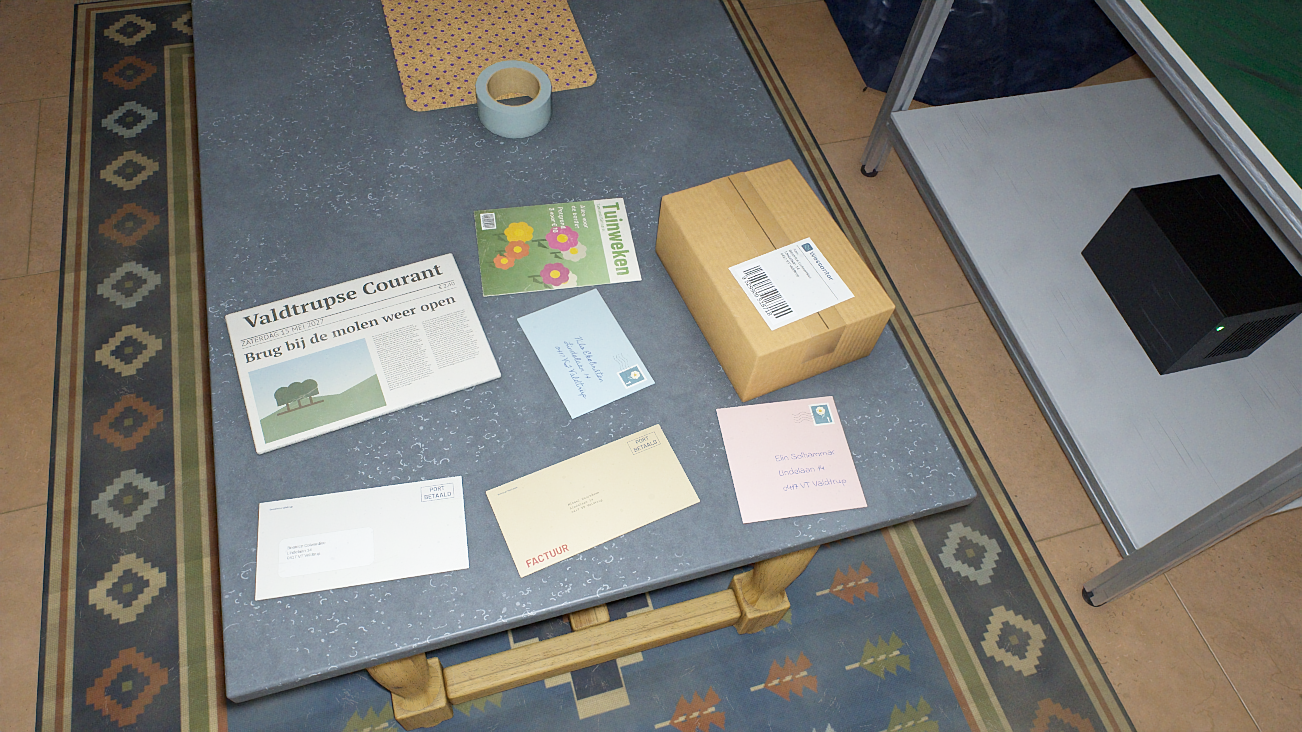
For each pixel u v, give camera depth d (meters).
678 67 1.397
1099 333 1.870
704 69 1.399
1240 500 1.386
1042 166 2.128
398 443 1.014
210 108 1.272
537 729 1.584
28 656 1.588
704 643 1.688
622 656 1.590
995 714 1.660
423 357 1.069
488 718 1.588
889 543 1.827
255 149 1.236
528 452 1.021
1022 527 1.869
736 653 1.683
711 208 1.096
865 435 1.068
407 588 0.927
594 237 1.197
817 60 2.637
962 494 1.035
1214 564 1.864
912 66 2.074
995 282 1.923
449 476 0.998
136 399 1.868
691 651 1.678
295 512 0.959
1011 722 1.654
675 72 1.390
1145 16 1.374
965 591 1.784
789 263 1.058
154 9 2.522
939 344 2.114
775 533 0.991
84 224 2.100
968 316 2.166
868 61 2.525
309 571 0.926
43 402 1.854
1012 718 1.658
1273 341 1.895
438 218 1.196
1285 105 1.269
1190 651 1.760
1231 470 1.716
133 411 1.853
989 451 1.968
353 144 1.256
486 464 1.009
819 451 1.049
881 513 1.014
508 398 1.057
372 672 1.209
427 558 0.943
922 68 2.088
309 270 1.134
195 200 2.165
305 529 0.950
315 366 1.050
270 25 1.376
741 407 1.073
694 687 1.644
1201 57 1.313
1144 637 1.768
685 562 0.965
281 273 1.128
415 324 1.093
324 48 1.357
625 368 1.090
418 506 0.974
